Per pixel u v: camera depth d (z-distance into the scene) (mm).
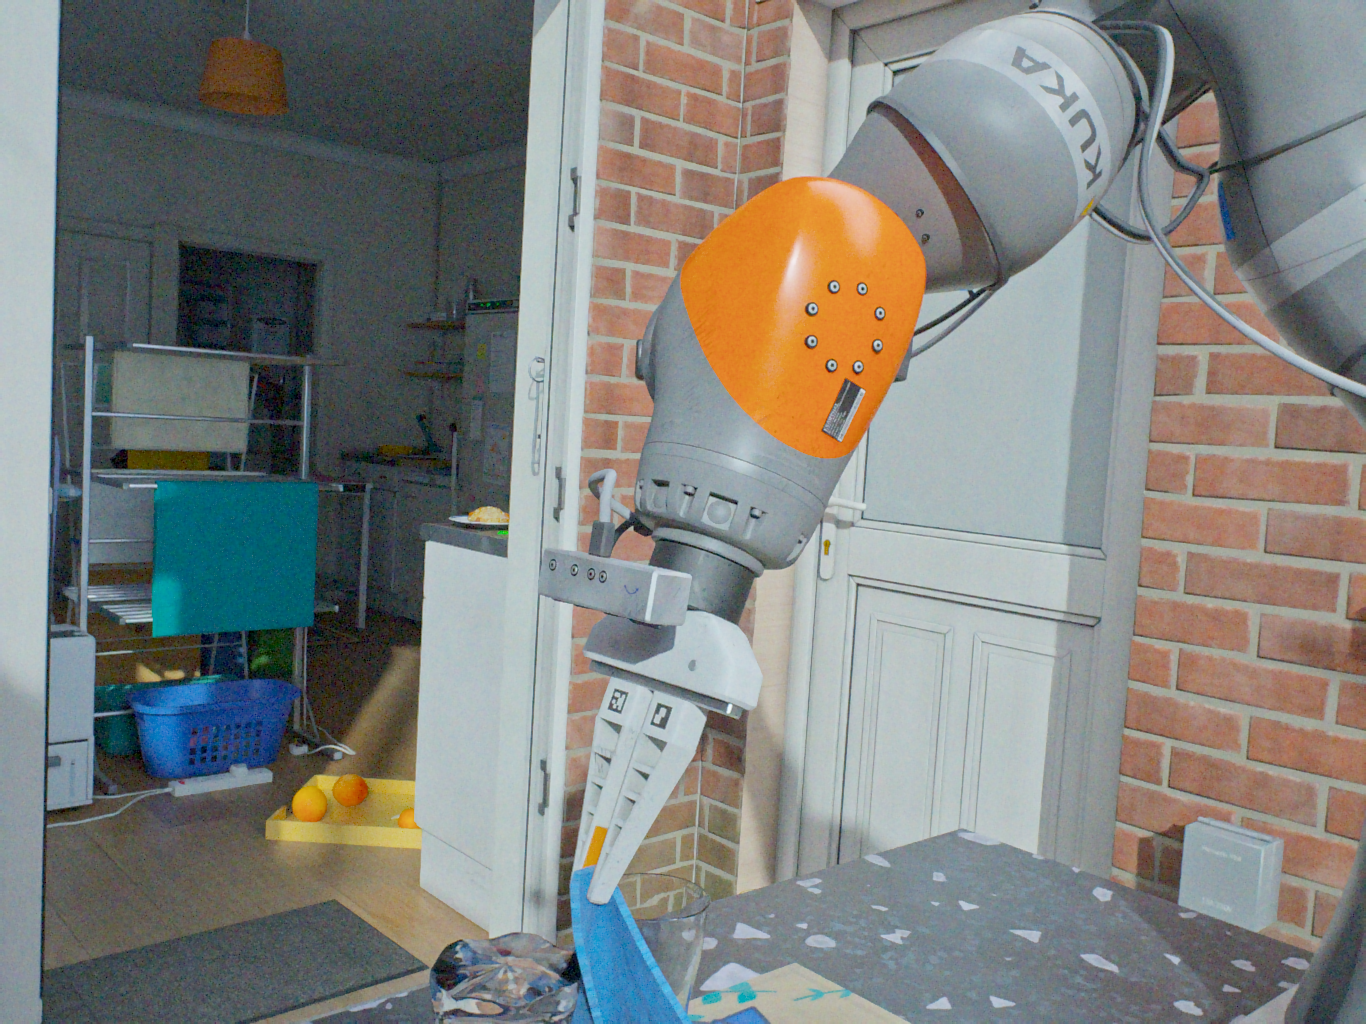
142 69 5593
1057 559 2110
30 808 1618
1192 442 1782
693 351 605
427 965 2537
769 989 857
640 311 2381
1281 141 710
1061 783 2127
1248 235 748
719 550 599
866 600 2463
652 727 597
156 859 3036
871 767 2455
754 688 581
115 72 5673
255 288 8812
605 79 2269
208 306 7822
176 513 3531
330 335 7017
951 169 652
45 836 1793
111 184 6169
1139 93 727
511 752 2496
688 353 608
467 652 2783
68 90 5962
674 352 618
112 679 4673
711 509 590
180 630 3572
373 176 7118
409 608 6552
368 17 4656
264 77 4034
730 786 2541
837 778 2510
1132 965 935
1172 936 996
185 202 6420
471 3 4428
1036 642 2164
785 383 587
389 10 4559
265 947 2564
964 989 877
